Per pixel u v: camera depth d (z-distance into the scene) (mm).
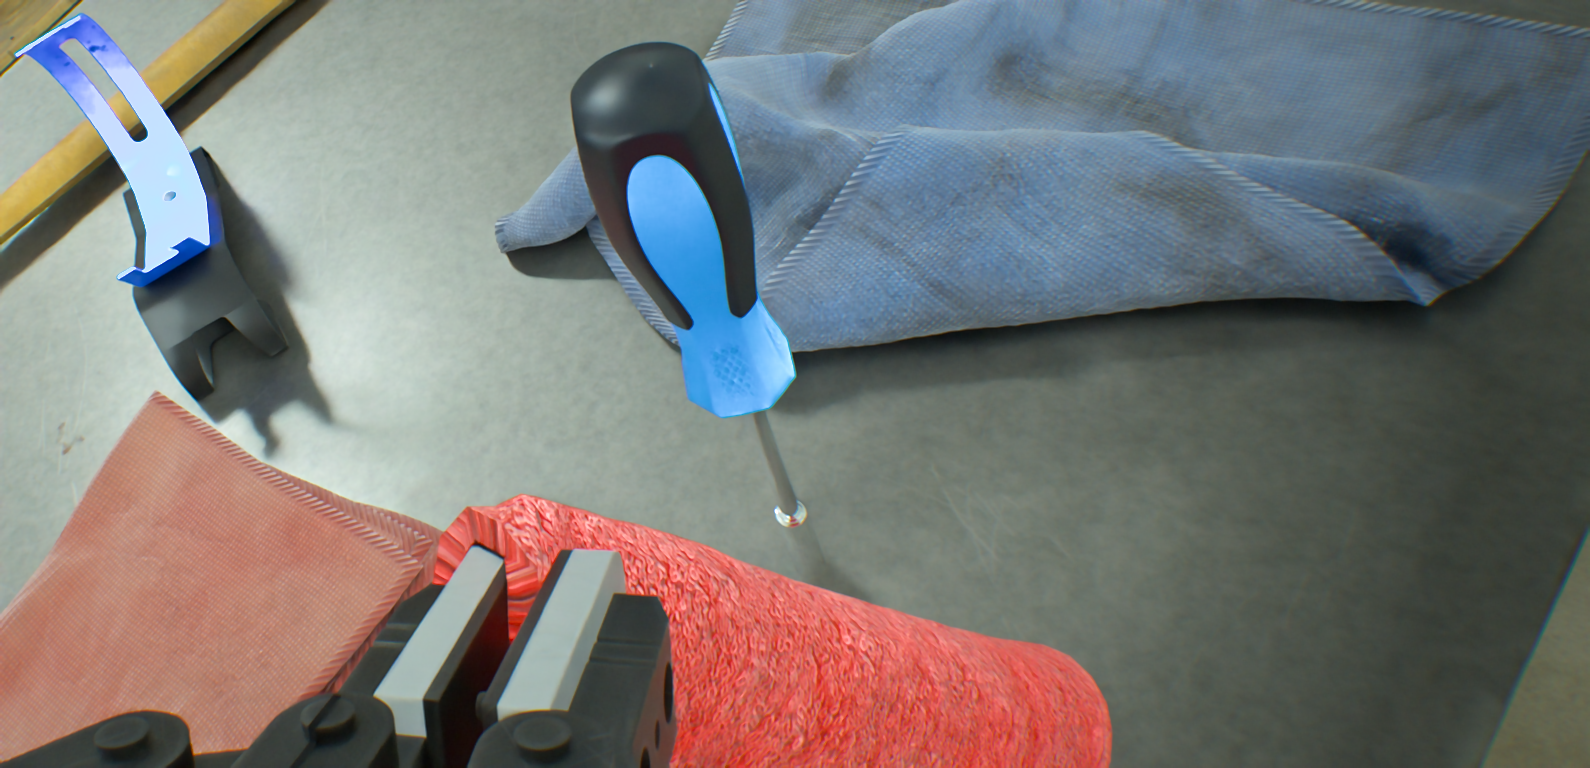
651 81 254
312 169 648
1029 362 431
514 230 538
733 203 267
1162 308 425
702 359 312
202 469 536
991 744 246
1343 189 393
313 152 656
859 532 417
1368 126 436
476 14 677
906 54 510
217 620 487
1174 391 406
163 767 111
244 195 656
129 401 592
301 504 504
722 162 259
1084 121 482
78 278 666
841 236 454
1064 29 509
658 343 496
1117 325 427
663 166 256
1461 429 367
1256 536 370
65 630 513
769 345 314
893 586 402
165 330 561
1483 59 434
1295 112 450
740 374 316
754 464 447
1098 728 284
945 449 423
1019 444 415
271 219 635
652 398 481
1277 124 450
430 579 468
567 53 627
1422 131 427
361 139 648
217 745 452
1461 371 377
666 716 136
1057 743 268
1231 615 360
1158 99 475
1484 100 425
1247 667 350
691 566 177
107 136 664
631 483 462
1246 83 465
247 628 480
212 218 604
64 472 579
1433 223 380
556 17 649
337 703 115
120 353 615
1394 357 386
